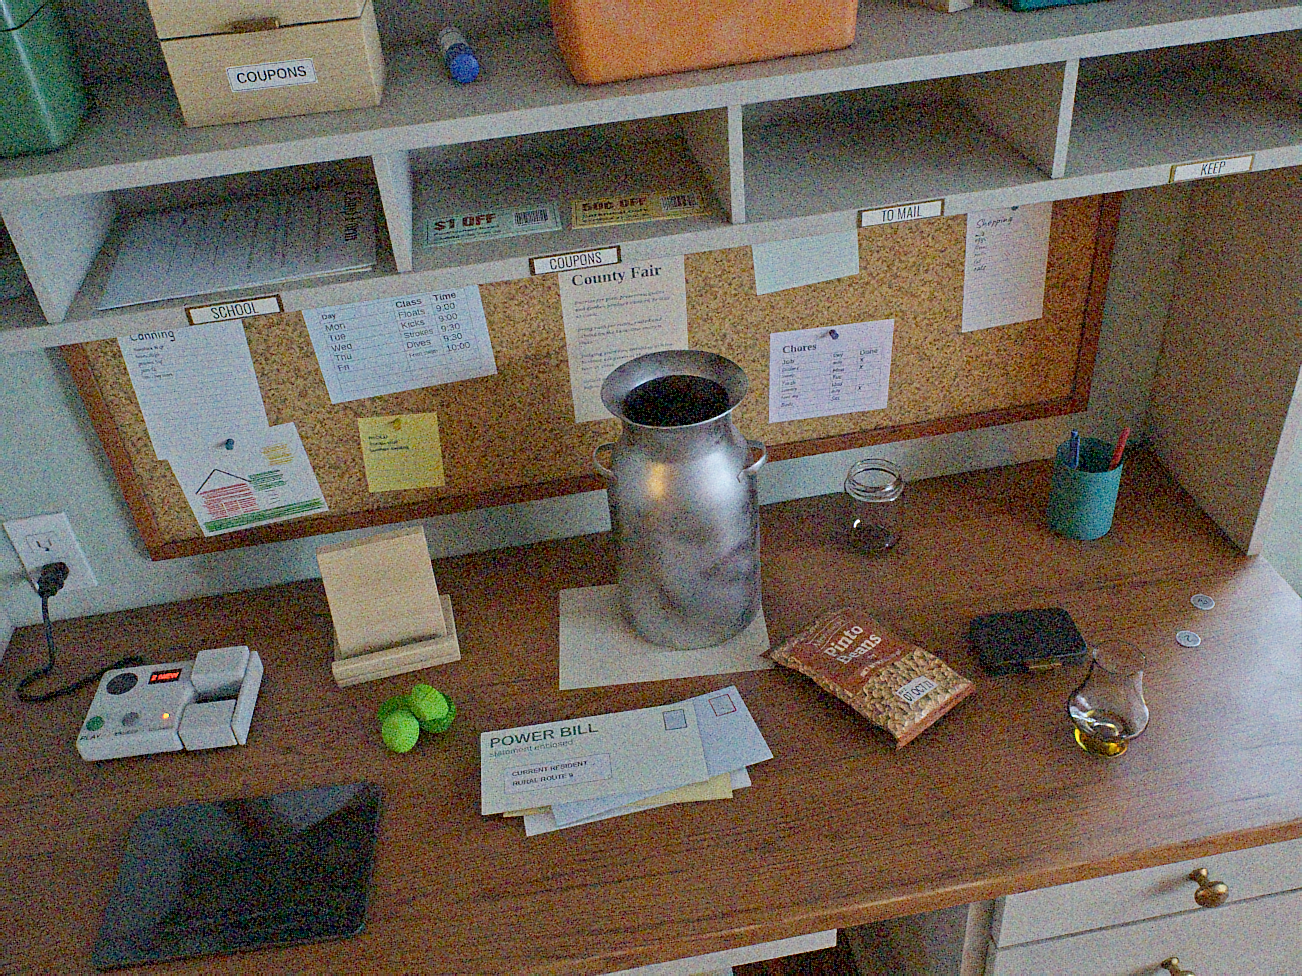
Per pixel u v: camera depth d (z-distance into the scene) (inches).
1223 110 45.12
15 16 34.94
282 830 45.13
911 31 40.07
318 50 37.02
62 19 38.69
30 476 52.35
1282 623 50.04
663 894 41.81
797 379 55.25
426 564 51.86
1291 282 47.37
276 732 49.76
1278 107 44.90
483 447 54.71
